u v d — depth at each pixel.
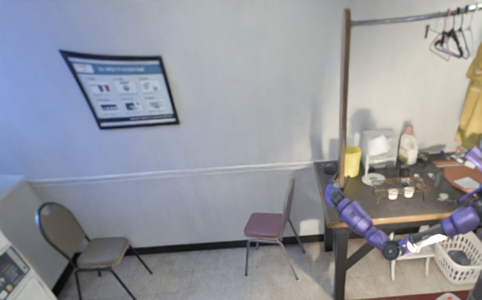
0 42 2.589
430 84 2.900
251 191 3.428
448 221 1.777
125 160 3.116
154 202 3.423
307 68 2.745
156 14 2.463
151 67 2.642
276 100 2.887
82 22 2.494
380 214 2.574
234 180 3.336
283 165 3.252
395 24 2.601
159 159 3.138
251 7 2.465
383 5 2.524
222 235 3.752
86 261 2.975
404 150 3.098
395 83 2.873
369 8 2.526
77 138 2.955
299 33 2.583
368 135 2.998
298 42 2.621
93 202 3.365
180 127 2.966
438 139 3.233
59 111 2.817
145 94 2.760
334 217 2.569
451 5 2.576
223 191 3.404
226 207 3.526
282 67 2.725
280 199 3.514
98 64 2.617
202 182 3.323
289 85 2.818
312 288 3.370
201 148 3.104
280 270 3.580
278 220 3.338
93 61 2.606
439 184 2.827
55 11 2.476
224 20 2.499
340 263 2.906
